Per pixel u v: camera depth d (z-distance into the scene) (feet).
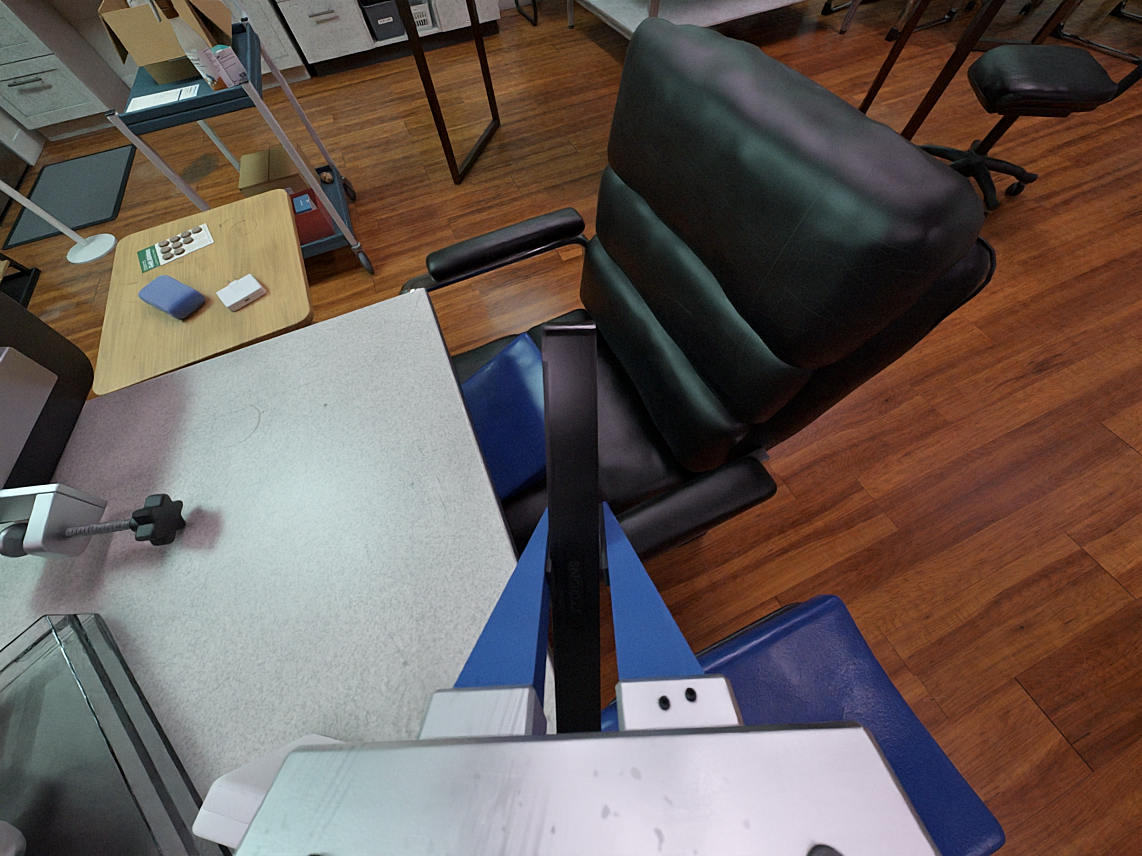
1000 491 3.564
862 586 3.254
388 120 7.707
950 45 7.876
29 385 1.398
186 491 1.417
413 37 4.803
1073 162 5.824
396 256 5.672
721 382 1.561
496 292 5.193
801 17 8.974
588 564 0.416
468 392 2.274
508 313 4.995
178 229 2.678
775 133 1.083
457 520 1.308
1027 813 2.557
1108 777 2.617
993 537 3.379
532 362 2.142
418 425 1.496
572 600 0.426
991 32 8.051
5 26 6.708
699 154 1.291
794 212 1.046
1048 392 4.018
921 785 0.833
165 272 2.459
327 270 5.610
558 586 0.423
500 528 1.286
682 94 1.304
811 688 0.927
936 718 2.816
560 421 0.387
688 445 1.853
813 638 0.961
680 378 1.803
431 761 0.205
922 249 0.872
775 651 0.948
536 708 0.289
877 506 3.563
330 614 1.189
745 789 0.179
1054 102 4.204
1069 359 4.193
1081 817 2.534
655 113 1.426
